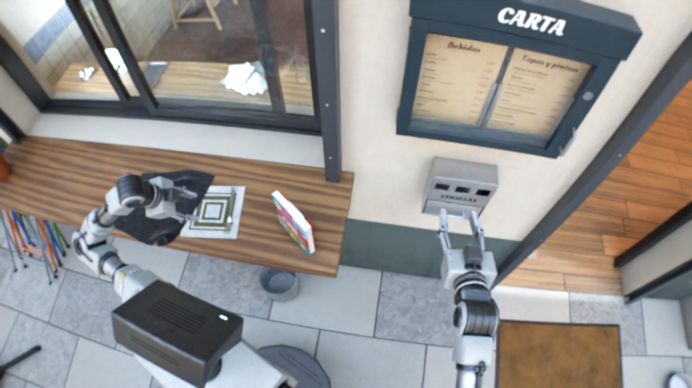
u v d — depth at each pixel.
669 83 0.743
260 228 1.314
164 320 0.561
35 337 1.996
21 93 1.482
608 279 2.216
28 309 2.088
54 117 1.615
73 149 1.505
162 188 0.932
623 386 1.857
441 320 2.127
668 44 0.713
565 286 2.206
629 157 2.726
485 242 1.750
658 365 1.902
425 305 2.173
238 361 0.740
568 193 1.284
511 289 2.210
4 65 1.335
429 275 2.228
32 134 1.564
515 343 2.035
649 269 1.925
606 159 1.040
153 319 0.555
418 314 2.147
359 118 1.173
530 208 1.448
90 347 1.997
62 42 2.211
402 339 2.076
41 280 2.199
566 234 2.388
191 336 0.547
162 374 0.719
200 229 1.310
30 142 1.538
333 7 0.784
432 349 2.044
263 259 1.257
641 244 1.996
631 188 2.573
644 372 1.888
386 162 1.348
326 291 2.219
